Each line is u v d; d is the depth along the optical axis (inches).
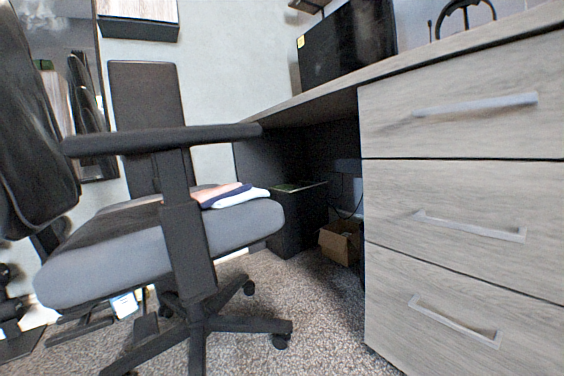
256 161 44.62
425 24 28.24
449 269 12.45
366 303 18.88
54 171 15.34
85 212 30.12
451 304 12.37
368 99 14.99
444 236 12.27
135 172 28.50
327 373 19.15
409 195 13.80
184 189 10.69
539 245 8.35
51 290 8.85
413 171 13.28
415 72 11.89
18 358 20.71
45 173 13.67
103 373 16.94
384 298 17.01
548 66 7.07
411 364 15.52
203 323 21.62
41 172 13.09
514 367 9.50
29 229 10.44
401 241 14.88
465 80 9.86
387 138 14.38
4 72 11.11
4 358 20.46
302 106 22.70
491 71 8.84
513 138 8.68
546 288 8.22
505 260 9.65
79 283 9.56
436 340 13.49
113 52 30.20
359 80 14.85
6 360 20.21
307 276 35.84
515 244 9.20
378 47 28.07
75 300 9.51
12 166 9.95
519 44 7.68
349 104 24.49
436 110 10.43
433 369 13.87
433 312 12.51
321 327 24.98
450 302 12.42
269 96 47.68
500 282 9.93
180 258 10.62
